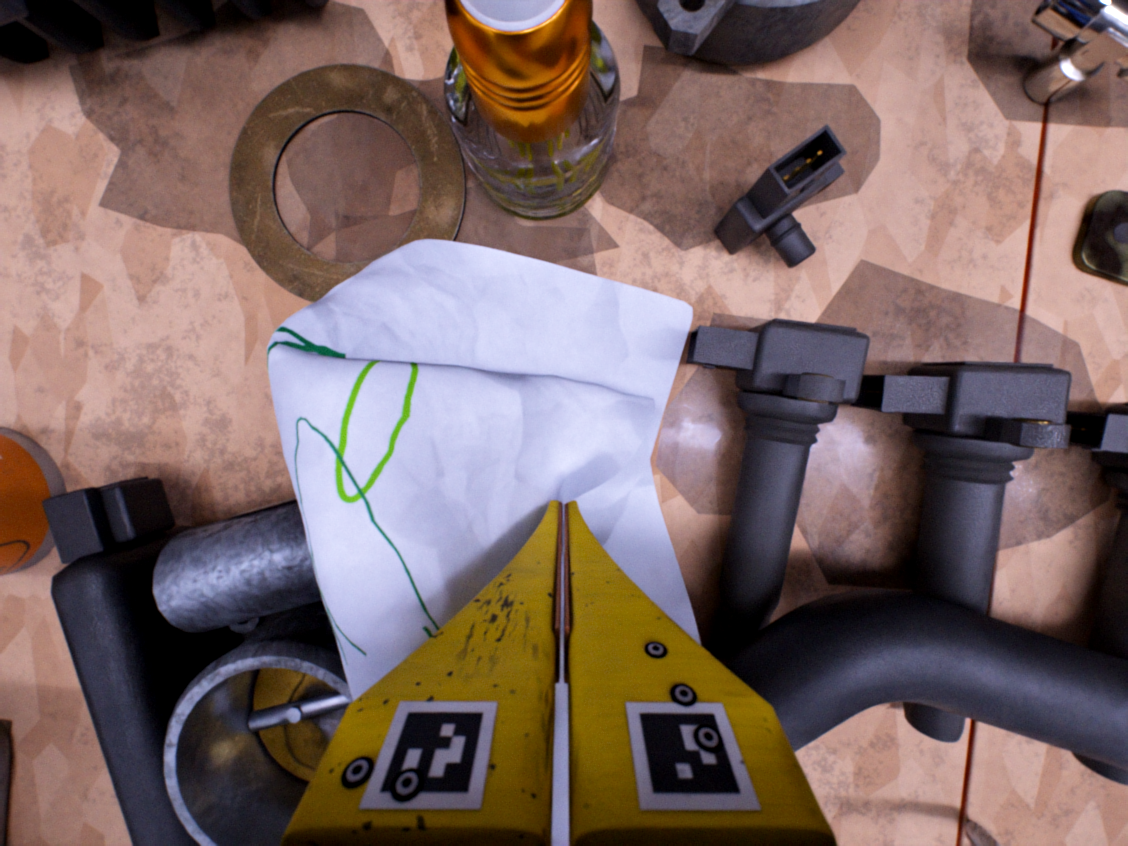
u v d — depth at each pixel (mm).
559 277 191
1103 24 156
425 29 190
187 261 196
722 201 190
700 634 198
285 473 199
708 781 72
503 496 157
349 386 119
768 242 190
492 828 66
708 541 196
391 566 118
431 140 190
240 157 192
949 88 186
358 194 193
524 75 118
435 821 67
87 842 209
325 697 169
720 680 91
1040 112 185
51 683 206
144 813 148
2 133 196
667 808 68
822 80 187
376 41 190
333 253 195
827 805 200
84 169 196
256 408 198
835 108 187
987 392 157
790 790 72
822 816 70
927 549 178
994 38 184
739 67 187
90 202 196
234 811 151
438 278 178
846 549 195
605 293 188
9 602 205
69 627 146
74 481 202
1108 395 189
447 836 67
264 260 193
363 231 194
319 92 190
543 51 114
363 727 81
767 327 159
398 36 190
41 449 200
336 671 139
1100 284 188
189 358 198
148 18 188
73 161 196
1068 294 188
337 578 115
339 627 117
